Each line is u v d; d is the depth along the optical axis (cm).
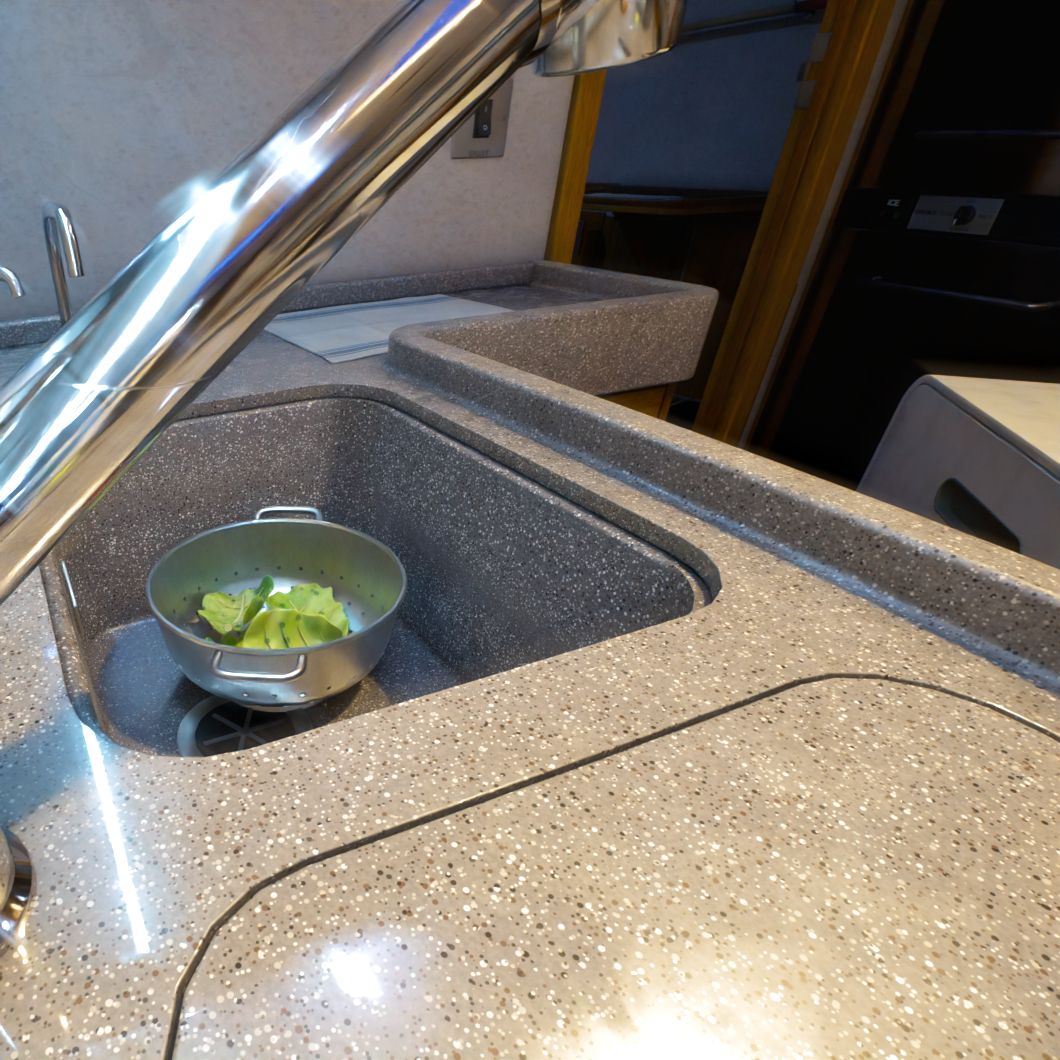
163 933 18.7
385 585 57.9
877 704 24.5
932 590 28.1
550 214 98.6
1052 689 24.6
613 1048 15.7
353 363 67.5
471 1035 16.1
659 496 39.6
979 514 61.7
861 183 110.4
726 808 21.1
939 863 19.0
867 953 17.1
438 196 91.6
